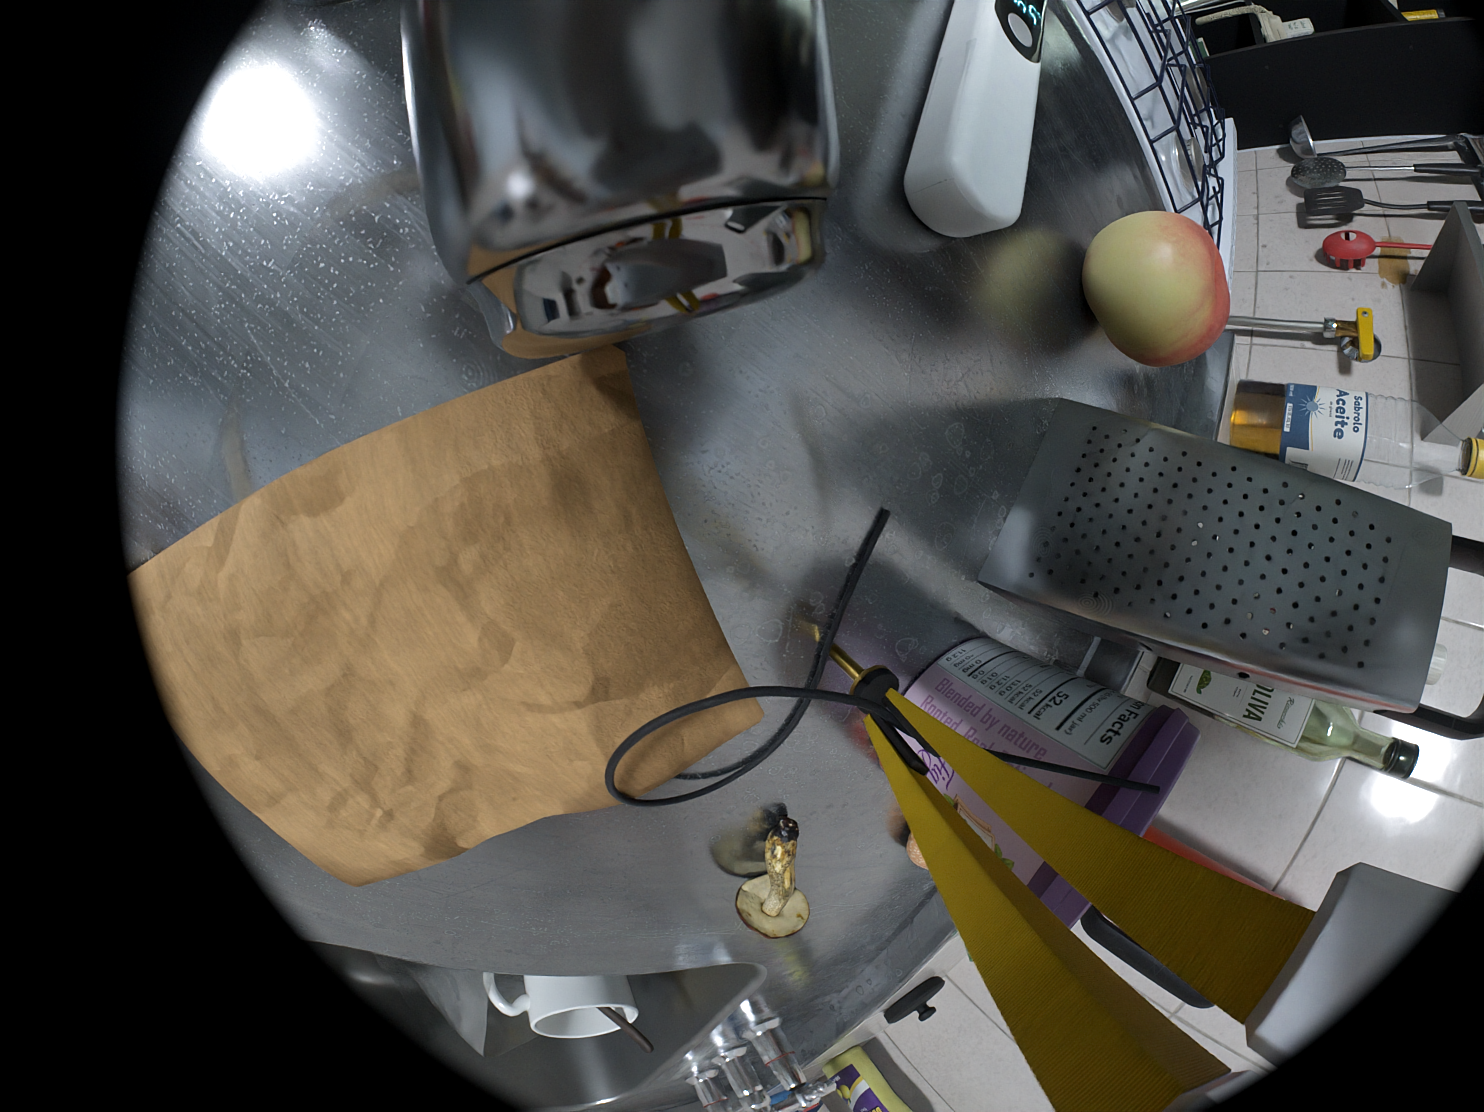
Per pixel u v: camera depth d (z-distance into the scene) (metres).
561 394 0.081
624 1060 0.137
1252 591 0.112
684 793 0.121
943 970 0.268
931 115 0.123
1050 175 0.184
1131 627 0.137
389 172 0.053
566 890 0.094
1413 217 0.278
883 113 0.126
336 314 0.053
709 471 0.115
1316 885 0.136
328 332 0.052
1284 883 0.159
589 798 0.091
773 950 0.165
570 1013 0.111
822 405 0.132
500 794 0.082
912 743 0.158
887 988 0.213
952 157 0.112
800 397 0.127
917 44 0.128
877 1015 0.215
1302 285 0.411
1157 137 0.308
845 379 0.135
